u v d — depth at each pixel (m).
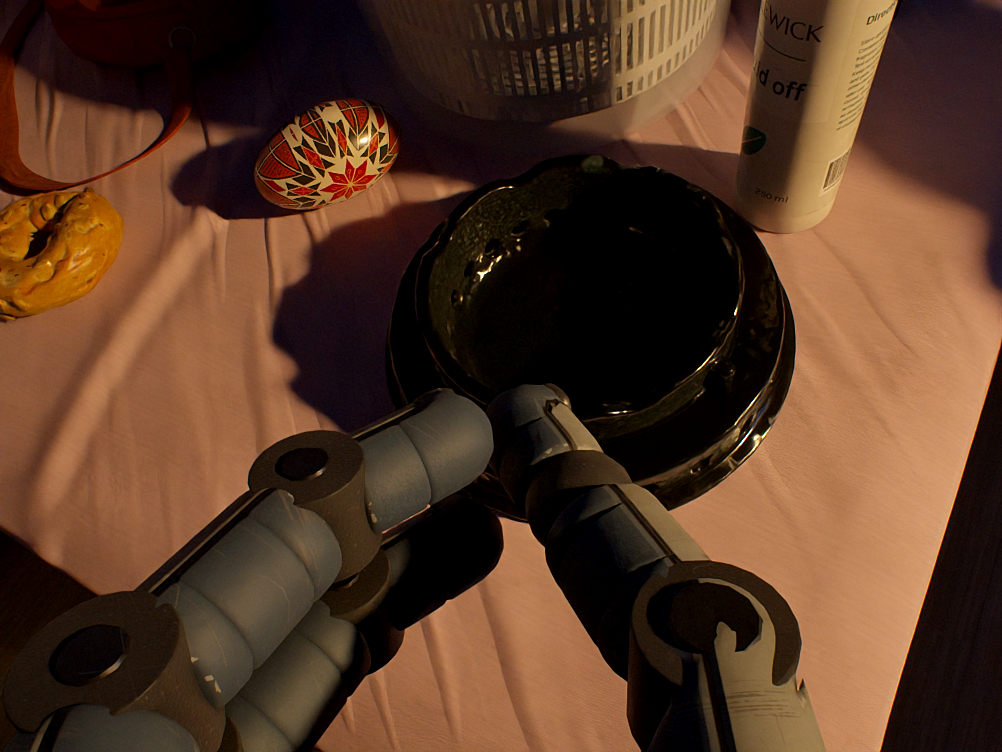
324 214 0.440
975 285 0.352
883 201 0.379
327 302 0.406
